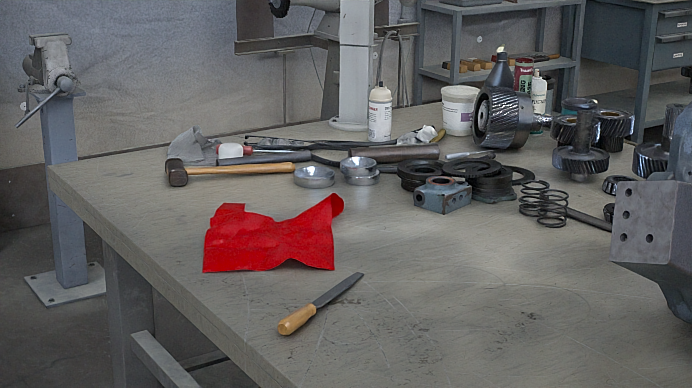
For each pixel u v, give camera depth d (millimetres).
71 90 3334
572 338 1654
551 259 1977
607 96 6006
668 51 5348
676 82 6413
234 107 4712
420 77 5240
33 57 3402
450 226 2145
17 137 4155
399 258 1971
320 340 1635
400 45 4781
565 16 5700
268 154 2534
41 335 3323
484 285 1853
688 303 1606
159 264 1926
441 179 2269
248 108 4758
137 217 2170
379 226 2139
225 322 1693
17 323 3404
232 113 4715
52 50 3300
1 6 3961
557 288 1844
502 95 2630
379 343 1628
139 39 4330
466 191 2260
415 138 2675
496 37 5558
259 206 2248
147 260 1976
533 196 2255
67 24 4130
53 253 3999
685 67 6037
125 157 2592
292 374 1527
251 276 1878
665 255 1461
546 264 1952
